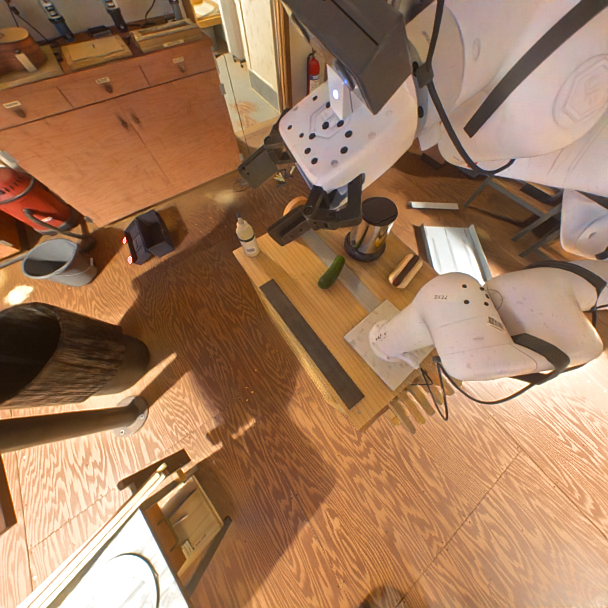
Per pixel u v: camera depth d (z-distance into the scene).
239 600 0.925
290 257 0.715
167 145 1.569
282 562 0.973
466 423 1.205
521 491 1.080
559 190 1.538
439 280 0.322
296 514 1.042
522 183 1.594
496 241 1.748
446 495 1.073
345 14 0.106
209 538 0.906
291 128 0.188
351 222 0.181
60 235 1.772
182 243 1.738
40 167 1.286
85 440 1.170
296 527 1.023
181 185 1.838
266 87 2.479
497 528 1.022
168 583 0.633
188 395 1.264
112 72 1.178
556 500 1.065
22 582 0.947
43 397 0.844
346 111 0.163
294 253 0.721
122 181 1.574
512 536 1.010
